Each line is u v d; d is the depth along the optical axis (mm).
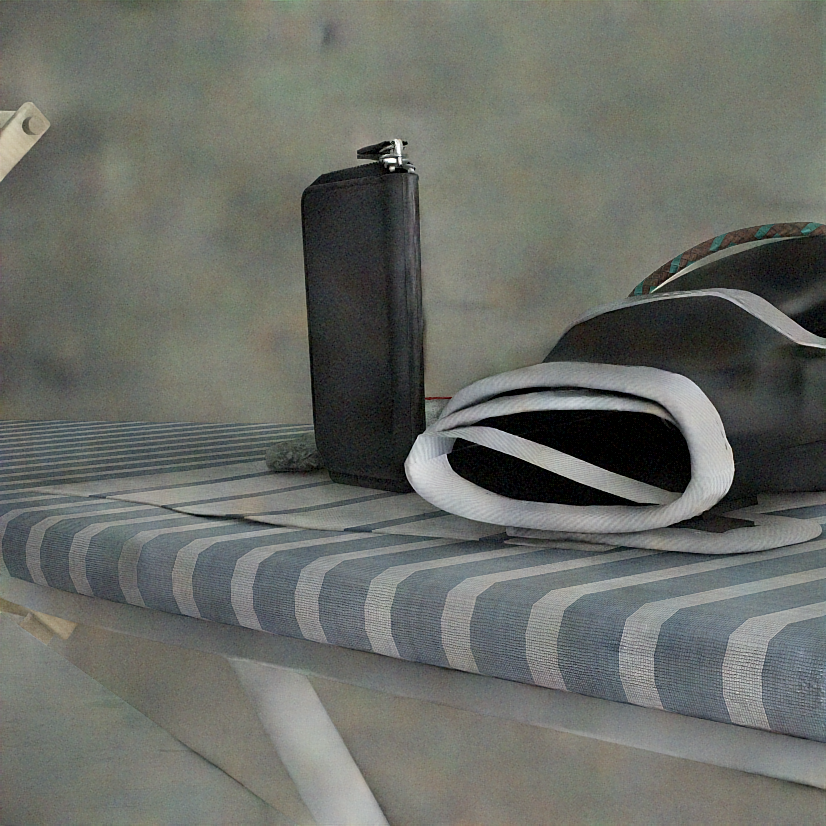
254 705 810
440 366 1094
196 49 1256
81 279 1388
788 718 391
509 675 456
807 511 580
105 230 1358
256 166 1215
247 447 881
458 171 1070
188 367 1290
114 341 1360
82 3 1360
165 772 359
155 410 1325
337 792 778
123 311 1348
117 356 1358
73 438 971
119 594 588
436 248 1089
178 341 1297
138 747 379
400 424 653
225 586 541
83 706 419
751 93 908
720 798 955
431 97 1082
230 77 1229
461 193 1069
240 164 1228
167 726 1344
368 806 776
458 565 497
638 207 969
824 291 588
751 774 939
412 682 501
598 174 988
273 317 1212
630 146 970
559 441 588
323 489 686
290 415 1206
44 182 1419
